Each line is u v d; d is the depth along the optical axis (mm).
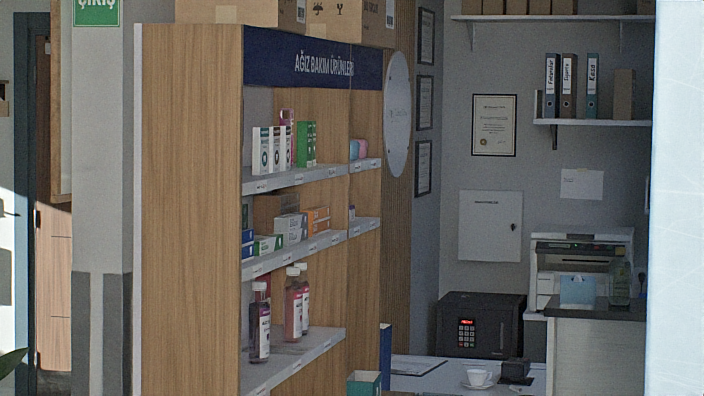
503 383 4729
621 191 6681
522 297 6701
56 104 2875
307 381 3902
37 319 7494
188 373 2938
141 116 2925
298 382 3909
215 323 2915
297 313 3595
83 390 2977
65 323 7454
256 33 2962
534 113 6489
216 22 3015
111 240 2939
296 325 3595
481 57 6803
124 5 2906
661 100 384
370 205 4276
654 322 389
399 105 5690
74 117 2940
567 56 6405
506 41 6767
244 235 3052
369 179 4271
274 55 3099
